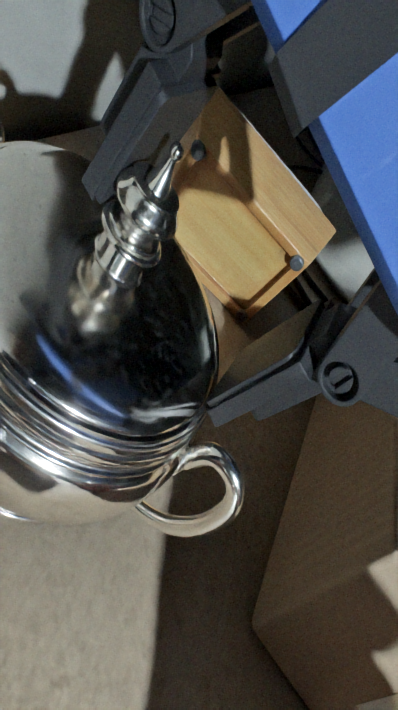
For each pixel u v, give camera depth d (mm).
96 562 164
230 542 216
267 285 305
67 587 152
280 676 197
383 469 190
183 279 148
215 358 145
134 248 115
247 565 216
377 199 68
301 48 65
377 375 96
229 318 322
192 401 125
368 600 160
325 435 276
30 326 97
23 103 255
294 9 64
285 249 272
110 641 154
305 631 181
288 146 753
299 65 66
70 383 98
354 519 182
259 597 205
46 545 154
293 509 240
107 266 120
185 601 182
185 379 125
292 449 295
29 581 145
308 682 190
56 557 155
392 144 64
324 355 106
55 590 149
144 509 155
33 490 104
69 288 108
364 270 484
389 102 62
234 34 104
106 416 102
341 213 470
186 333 134
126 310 119
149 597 172
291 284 444
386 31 57
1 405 95
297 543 210
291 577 193
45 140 271
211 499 221
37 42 232
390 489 175
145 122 101
